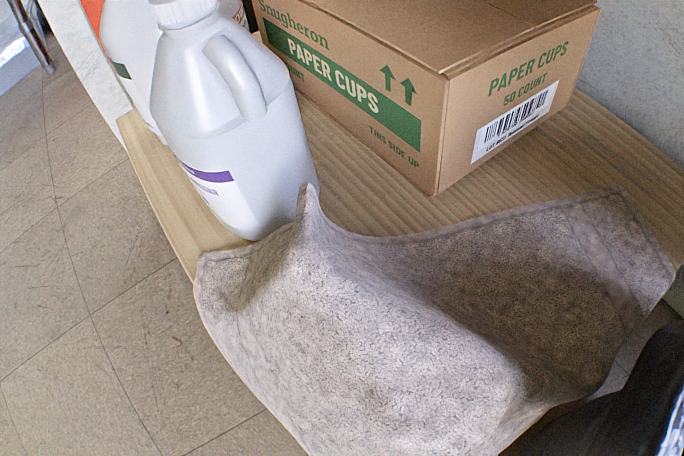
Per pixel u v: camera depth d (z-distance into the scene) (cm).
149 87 37.7
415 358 24.4
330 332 25.6
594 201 42.9
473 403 22.8
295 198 38.6
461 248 40.2
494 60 31.7
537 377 27.0
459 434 22.0
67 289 63.3
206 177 31.3
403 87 34.0
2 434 45.3
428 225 41.9
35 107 93.1
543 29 33.6
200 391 55.4
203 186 33.1
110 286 64.1
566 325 35.7
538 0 35.7
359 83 39.0
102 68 44.3
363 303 26.0
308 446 30.0
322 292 26.0
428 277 36.9
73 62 40.4
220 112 27.0
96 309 61.6
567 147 47.4
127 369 56.3
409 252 38.9
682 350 20.3
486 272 38.8
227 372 57.3
